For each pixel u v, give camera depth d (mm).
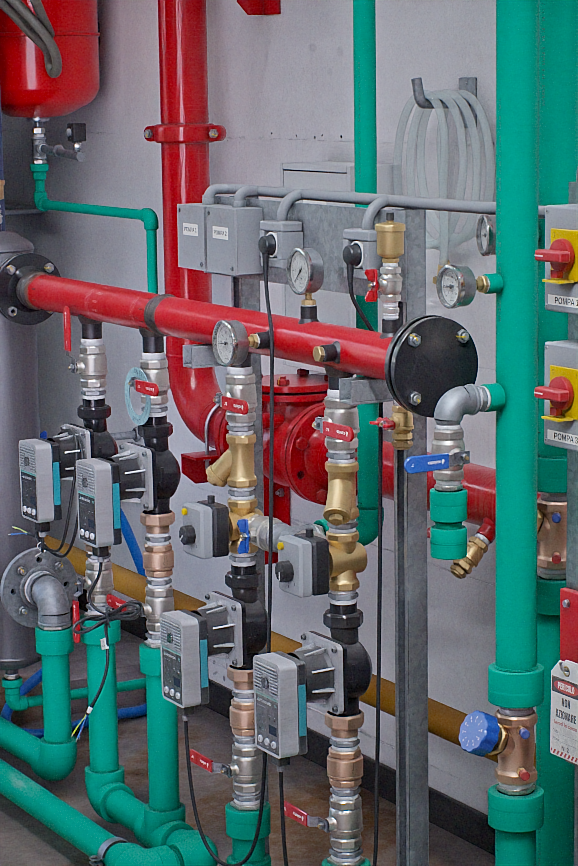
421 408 3452
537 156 3205
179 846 4310
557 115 3338
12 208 6444
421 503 3688
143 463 4316
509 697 3307
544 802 3519
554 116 3339
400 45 4591
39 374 6435
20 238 4974
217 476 4056
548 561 3451
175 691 4039
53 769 4926
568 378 3089
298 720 3714
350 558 3744
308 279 3739
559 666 3211
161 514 4363
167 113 5129
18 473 5010
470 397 3209
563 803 3513
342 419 3699
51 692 4903
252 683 4106
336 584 3749
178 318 4147
